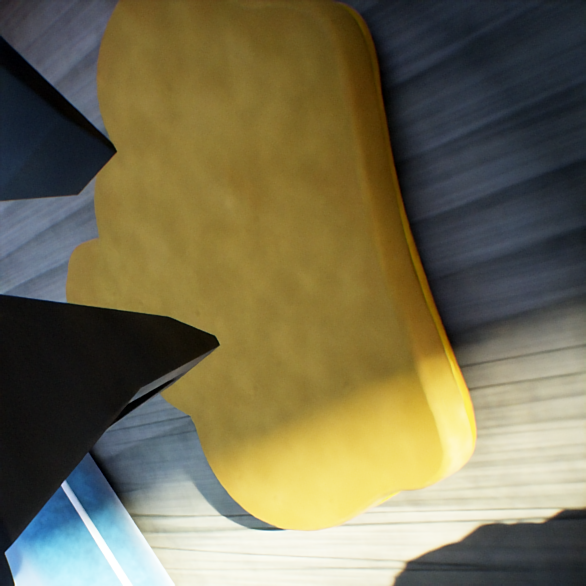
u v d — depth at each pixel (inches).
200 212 6.60
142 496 9.23
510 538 6.09
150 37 6.39
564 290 5.25
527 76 5.00
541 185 5.14
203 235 6.66
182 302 7.08
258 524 8.01
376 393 5.94
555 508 5.76
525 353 5.56
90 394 3.86
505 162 5.25
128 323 4.66
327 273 5.91
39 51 8.10
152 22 6.33
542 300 5.36
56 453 3.36
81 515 9.07
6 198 6.09
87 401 3.80
